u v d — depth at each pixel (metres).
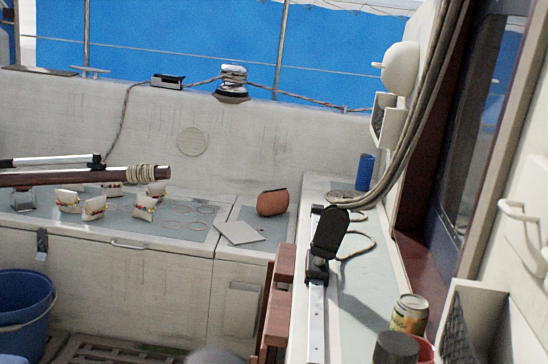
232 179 2.076
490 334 0.761
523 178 0.696
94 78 2.083
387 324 1.129
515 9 1.049
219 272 1.653
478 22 1.275
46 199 1.821
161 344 1.763
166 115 2.054
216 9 2.243
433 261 1.347
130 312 1.732
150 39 2.264
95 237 1.648
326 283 1.233
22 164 1.242
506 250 0.770
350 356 1.012
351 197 1.818
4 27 2.196
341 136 2.029
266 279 1.531
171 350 1.731
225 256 1.633
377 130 1.685
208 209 1.912
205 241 1.676
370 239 1.522
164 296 1.700
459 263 0.917
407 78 1.591
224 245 1.667
